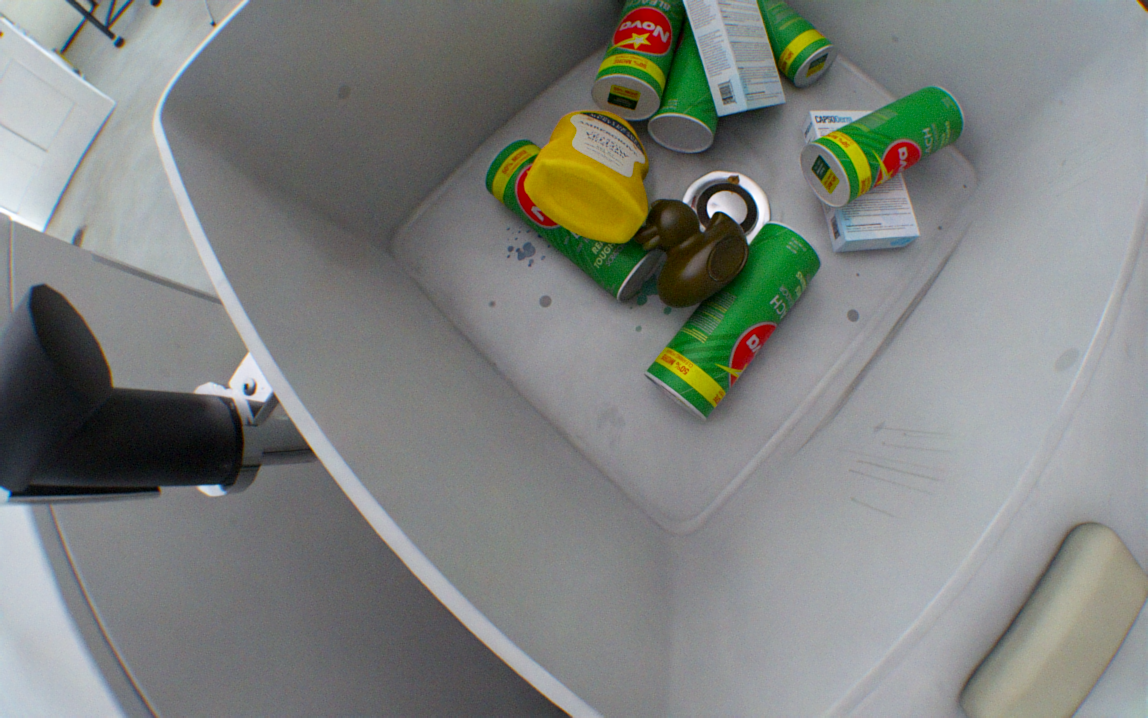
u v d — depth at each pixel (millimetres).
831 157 393
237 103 240
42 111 825
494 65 423
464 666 333
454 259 483
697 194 488
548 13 417
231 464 147
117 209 1143
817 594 203
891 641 139
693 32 419
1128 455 142
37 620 80
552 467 344
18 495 55
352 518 384
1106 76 263
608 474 446
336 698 206
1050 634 111
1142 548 135
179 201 168
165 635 136
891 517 203
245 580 221
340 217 395
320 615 256
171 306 336
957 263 373
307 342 190
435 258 484
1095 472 142
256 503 285
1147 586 109
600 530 306
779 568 254
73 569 105
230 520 247
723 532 377
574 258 435
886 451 257
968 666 133
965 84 412
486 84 435
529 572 190
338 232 372
